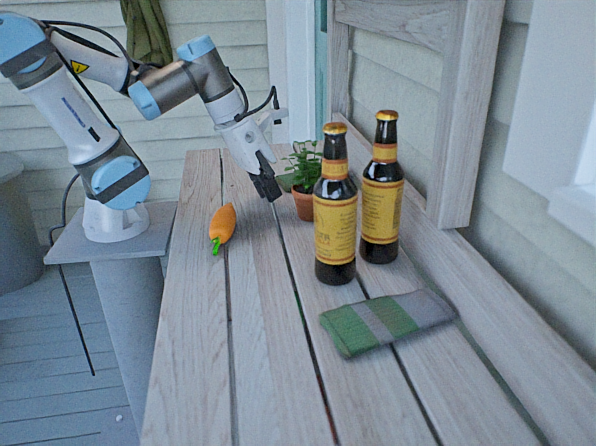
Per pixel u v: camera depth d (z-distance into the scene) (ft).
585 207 1.263
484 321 1.725
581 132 1.333
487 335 1.713
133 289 3.052
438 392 1.589
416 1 2.068
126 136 7.579
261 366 1.719
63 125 2.213
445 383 1.623
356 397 1.580
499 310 1.616
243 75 7.460
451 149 1.844
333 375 1.671
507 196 1.793
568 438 1.314
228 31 7.117
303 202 2.662
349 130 3.391
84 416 4.895
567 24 1.343
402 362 1.731
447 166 1.878
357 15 2.953
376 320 1.858
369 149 2.999
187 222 2.778
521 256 1.773
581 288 1.481
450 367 1.690
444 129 1.863
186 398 1.593
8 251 6.682
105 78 2.535
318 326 1.911
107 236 2.857
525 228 1.687
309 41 6.992
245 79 7.486
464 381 1.629
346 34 3.591
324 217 1.996
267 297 2.097
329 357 1.752
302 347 1.804
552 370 1.359
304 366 1.714
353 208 1.996
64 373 5.457
